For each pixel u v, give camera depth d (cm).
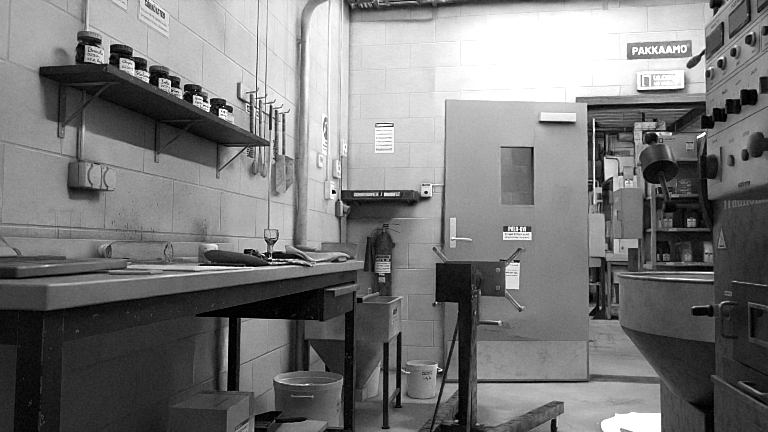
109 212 190.6
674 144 636.4
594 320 850.8
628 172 690.4
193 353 243.6
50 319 82.1
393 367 480.7
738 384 139.3
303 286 191.0
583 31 469.7
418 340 478.5
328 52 439.6
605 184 1132.3
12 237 149.2
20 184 154.9
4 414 149.9
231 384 265.6
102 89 167.3
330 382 305.4
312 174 401.4
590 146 1276.1
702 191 170.0
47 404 81.6
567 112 455.6
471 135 449.9
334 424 285.6
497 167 449.9
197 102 217.1
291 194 360.2
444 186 451.2
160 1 219.6
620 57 463.9
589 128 1125.5
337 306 232.7
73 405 174.4
